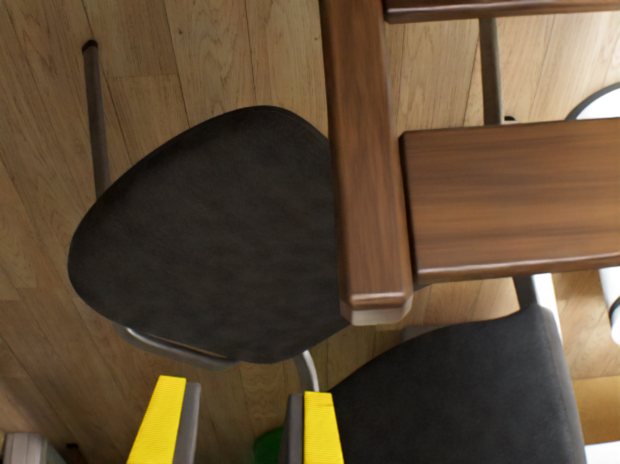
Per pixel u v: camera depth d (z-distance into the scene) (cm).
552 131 42.1
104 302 124.8
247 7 146.4
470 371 118.0
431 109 166.6
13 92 164.3
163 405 11.0
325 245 112.1
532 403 107.6
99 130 144.7
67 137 175.0
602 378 275.7
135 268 119.9
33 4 146.3
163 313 126.0
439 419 120.6
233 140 100.6
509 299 228.8
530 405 107.9
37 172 184.7
